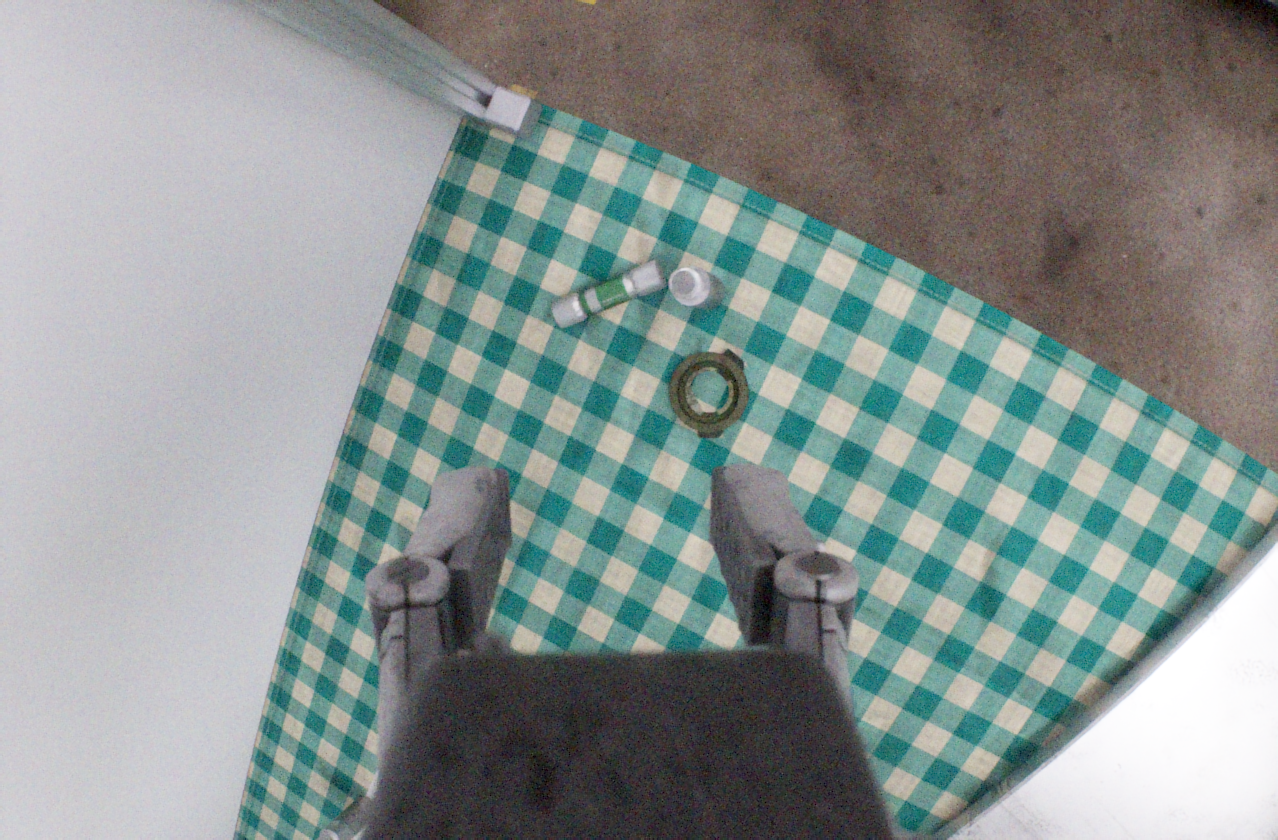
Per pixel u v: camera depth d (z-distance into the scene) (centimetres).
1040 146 102.3
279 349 32.0
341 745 43.8
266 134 25.1
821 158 110.9
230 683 40.0
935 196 107.5
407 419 39.3
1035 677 33.2
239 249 26.8
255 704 43.9
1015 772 33.6
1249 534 29.7
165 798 37.6
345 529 41.3
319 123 27.4
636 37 114.8
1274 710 28.8
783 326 34.0
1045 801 32.2
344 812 41.9
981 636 33.6
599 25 116.0
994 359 31.9
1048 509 32.1
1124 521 31.3
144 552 28.9
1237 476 29.6
